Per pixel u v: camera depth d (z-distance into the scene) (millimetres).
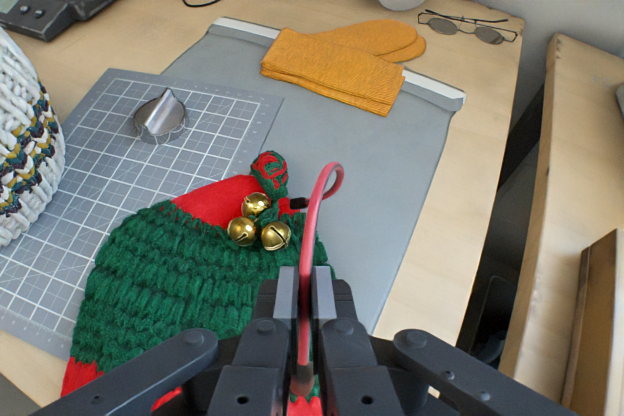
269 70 390
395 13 475
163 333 224
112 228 295
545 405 66
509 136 634
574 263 289
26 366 237
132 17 466
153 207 291
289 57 394
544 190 335
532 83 572
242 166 329
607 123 382
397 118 367
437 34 453
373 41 426
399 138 354
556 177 337
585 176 339
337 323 97
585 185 333
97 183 318
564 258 291
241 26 446
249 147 341
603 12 430
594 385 204
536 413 65
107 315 233
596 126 378
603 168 345
